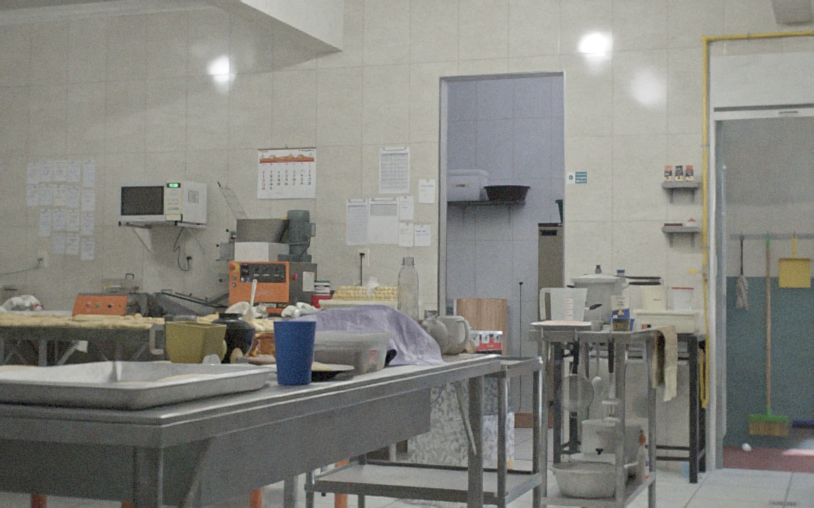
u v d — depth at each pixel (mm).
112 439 1522
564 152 7391
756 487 6455
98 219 8533
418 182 7714
